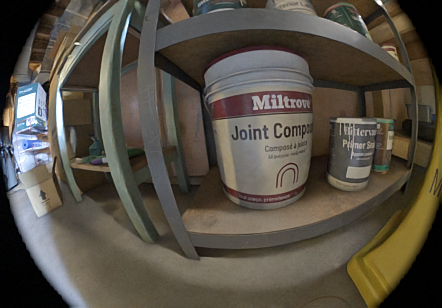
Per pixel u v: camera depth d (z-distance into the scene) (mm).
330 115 504
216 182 418
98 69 374
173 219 200
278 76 185
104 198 473
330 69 297
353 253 114
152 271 172
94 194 492
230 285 154
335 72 312
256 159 230
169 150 475
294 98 195
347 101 466
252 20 122
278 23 117
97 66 347
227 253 247
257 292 128
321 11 249
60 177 578
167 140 649
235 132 238
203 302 112
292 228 182
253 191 250
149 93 158
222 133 264
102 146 644
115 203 447
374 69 167
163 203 195
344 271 87
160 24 347
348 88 415
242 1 171
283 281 139
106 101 188
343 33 96
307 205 229
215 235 199
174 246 268
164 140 651
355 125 190
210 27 131
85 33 158
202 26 131
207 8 171
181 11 464
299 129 210
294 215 212
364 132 175
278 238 187
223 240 200
